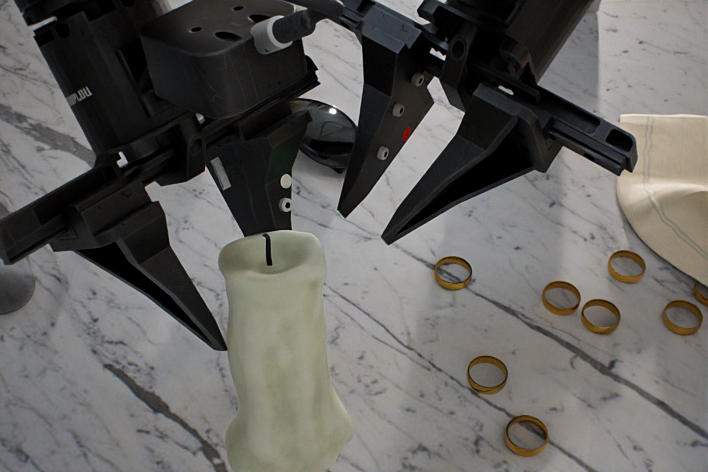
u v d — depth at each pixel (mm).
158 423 578
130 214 427
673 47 828
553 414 592
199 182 706
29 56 791
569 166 730
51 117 745
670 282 661
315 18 347
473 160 471
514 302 646
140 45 428
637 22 848
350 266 661
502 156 509
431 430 582
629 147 470
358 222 687
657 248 676
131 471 558
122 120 433
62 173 708
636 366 616
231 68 370
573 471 567
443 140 743
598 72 802
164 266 446
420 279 656
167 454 565
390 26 491
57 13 436
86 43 424
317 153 693
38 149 723
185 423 579
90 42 424
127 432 574
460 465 567
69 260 656
